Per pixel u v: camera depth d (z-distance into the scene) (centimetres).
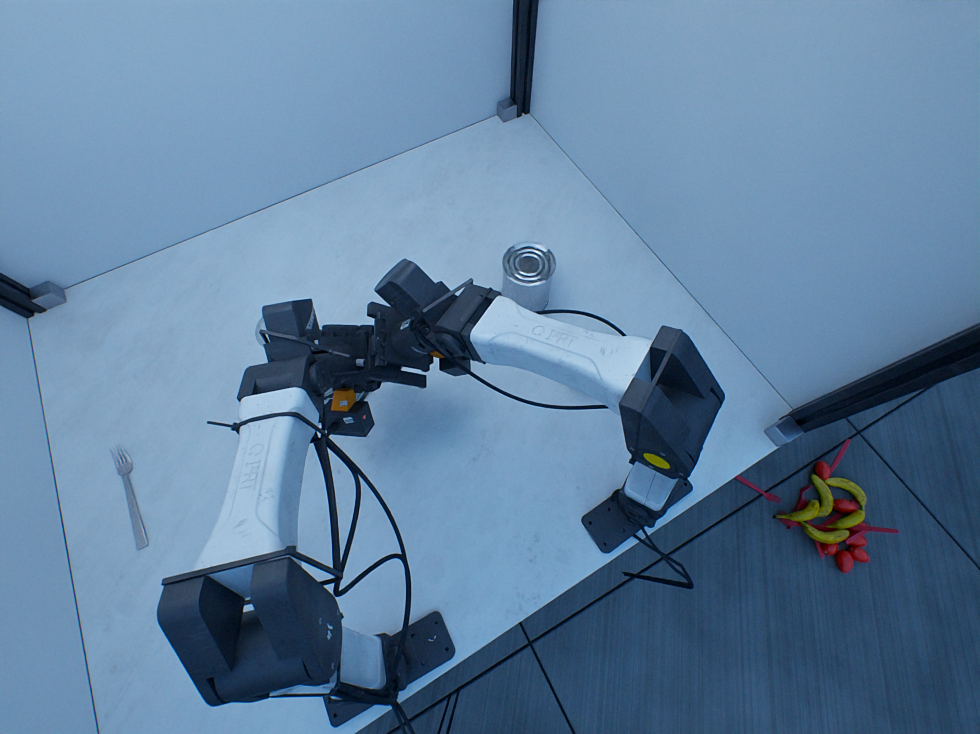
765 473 164.4
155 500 75.9
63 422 81.5
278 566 31.3
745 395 83.1
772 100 59.1
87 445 79.8
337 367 57.5
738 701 136.6
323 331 63.6
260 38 75.2
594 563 71.7
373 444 79.7
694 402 40.5
